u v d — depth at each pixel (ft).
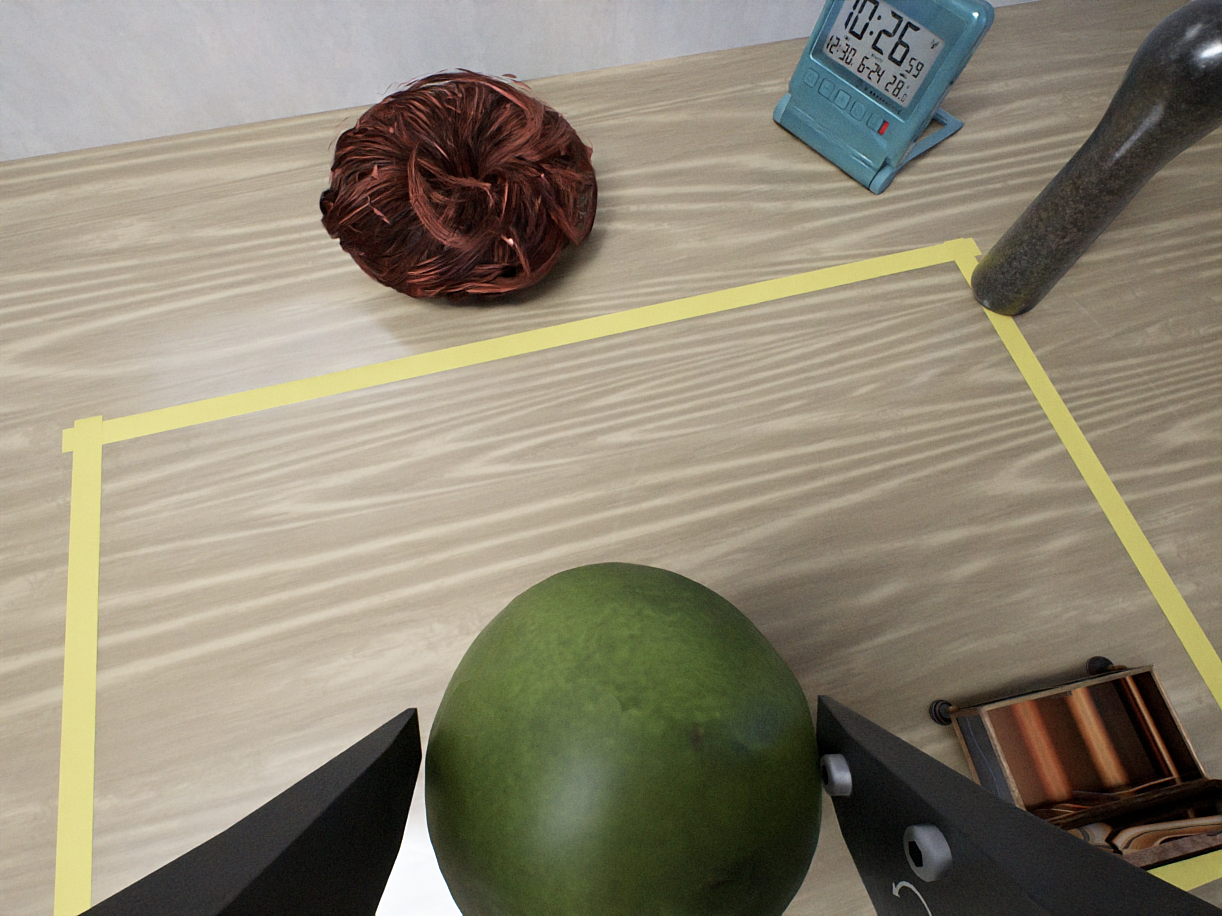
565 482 1.075
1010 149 1.406
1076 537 1.074
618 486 1.076
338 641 0.965
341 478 1.062
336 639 0.966
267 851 0.253
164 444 1.072
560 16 1.327
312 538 1.023
